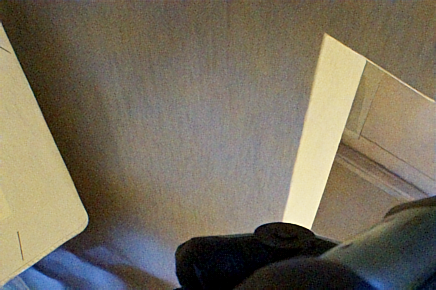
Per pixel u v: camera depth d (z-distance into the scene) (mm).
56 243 587
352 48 327
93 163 620
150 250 780
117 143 555
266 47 357
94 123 542
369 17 305
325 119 459
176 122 477
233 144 467
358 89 1304
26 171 478
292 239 88
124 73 449
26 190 492
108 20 403
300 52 348
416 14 290
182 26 374
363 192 1459
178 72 418
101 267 965
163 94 450
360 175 1499
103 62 449
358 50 327
